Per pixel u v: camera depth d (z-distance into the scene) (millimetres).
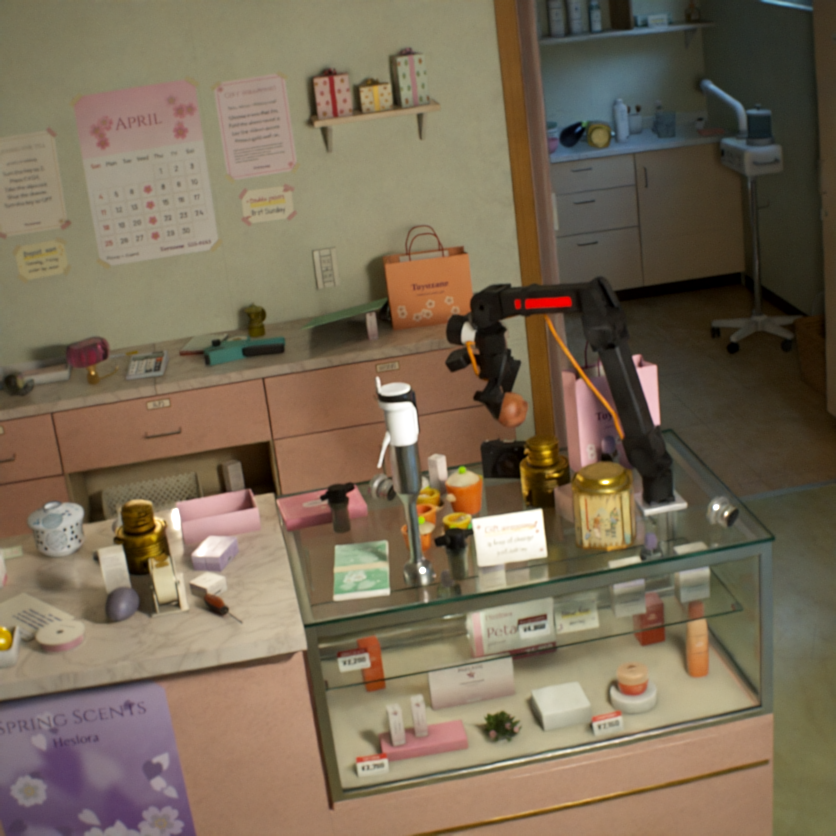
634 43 7340
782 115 6549
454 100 4370
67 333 4397
